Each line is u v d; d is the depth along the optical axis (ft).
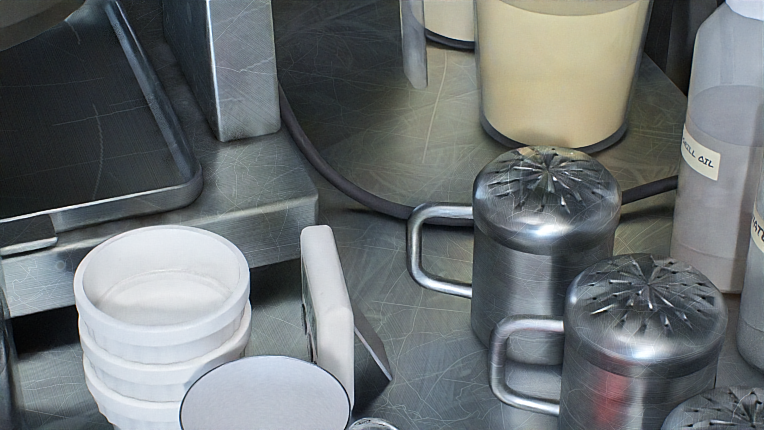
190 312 2.660
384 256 3.048
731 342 2.860
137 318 2.648
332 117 3.415
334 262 2.689
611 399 2.480
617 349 2.422
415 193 3.204
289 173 2.965
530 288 2.717
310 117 3.415
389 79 3.532
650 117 3.418
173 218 2.858
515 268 2.706
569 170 2.723
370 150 3.320
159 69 3.242
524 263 2.693
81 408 2.725
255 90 3.021
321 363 2.646
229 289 2.641
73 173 2.946
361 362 2.817
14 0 2.622
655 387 2.450
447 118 3.413
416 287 2.977
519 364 2.814
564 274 2.699
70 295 2.848
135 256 2.657
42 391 2.757
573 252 2.671
